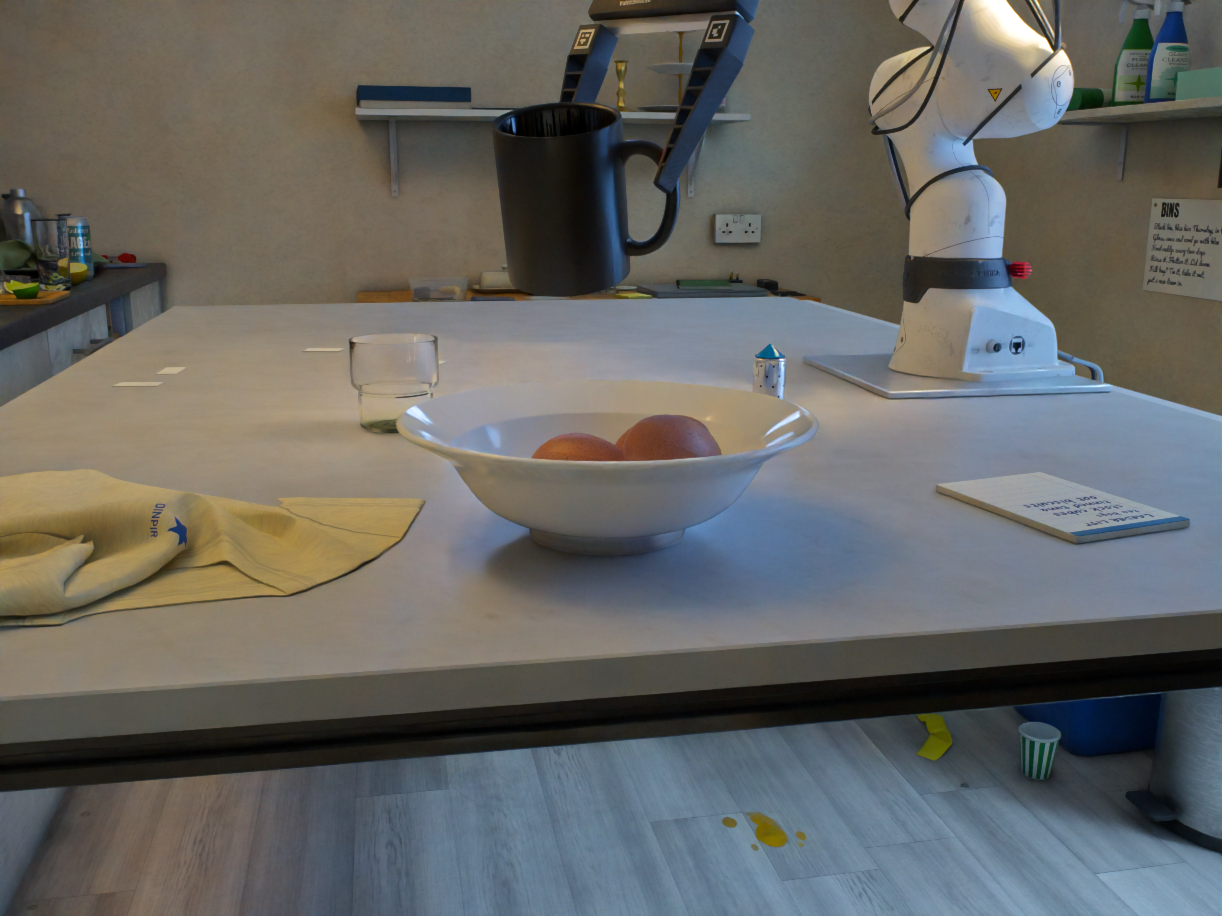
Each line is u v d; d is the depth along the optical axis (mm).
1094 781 2254
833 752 2368
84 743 558
